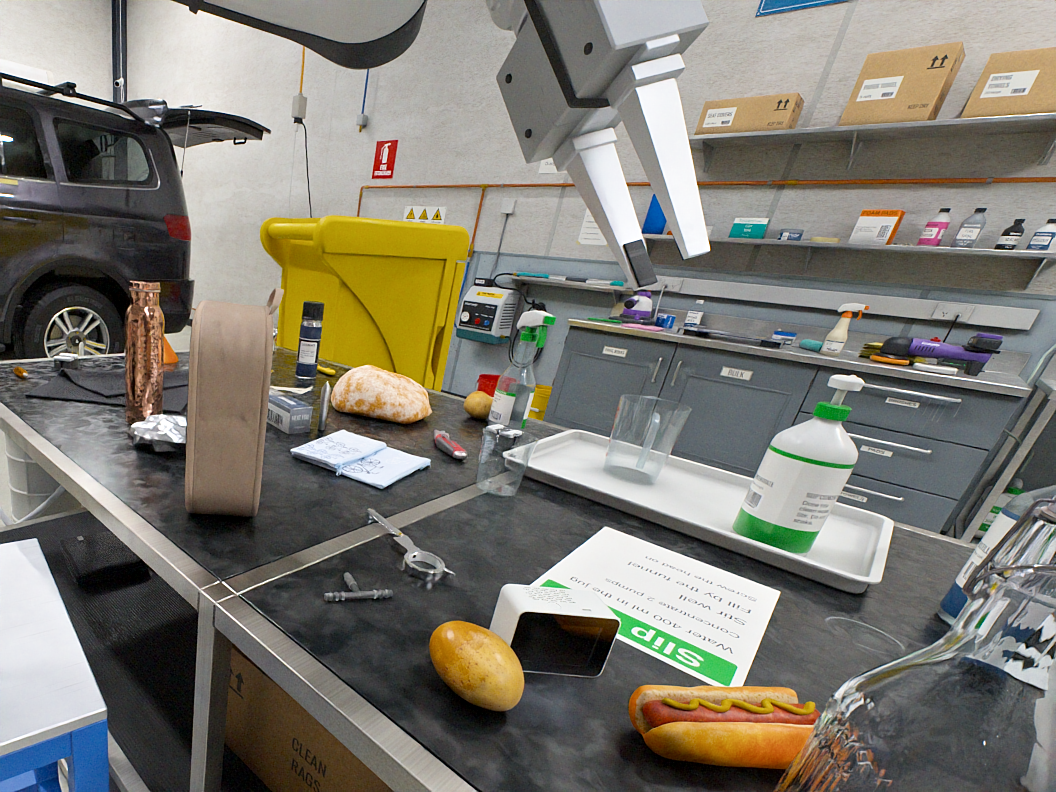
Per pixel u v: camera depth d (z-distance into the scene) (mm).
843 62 2855
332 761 815
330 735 806
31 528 1694
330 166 5448
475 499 915
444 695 499
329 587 642
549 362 4223
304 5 457
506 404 1264
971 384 2305
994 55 2355
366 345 2434
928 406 2426
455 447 1096
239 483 714
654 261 3613
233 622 575
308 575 662
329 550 721
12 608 737
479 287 4324
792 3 2947
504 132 4167
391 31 451
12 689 610
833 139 2875
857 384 729
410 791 425
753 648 602
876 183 2824
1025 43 2451
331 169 5446
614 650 580
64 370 1363
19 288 3626
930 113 2525
